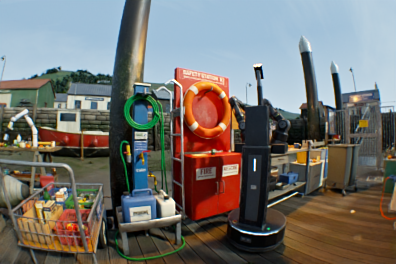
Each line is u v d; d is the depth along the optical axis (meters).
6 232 0.881
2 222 0.925
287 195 2.587
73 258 0.983
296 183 2.421
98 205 1.128
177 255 1.256
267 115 1.288
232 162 1.902
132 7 1.913
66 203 1.061
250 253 1.226
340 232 1.167
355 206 1.583
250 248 1.198
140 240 1.457
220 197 1.817
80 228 0.726
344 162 2.140
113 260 1.093
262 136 1.296
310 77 4.348
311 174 2.536
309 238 1.258
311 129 4.363
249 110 1.371
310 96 4.380
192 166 1.667
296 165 2.788
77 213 0.719
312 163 2.671
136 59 1.942
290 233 1.437
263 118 1.294
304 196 2.418
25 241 0.607
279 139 1.381
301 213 1.842
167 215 1.432
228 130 2.242
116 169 1.840
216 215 2.076
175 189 1.894
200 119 2.047
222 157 1.837
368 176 2.675
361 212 1.365
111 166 1.874
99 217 1.103
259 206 1.261
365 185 2.209
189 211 1.699
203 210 1.713
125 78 1.875
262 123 1.299
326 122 4.039
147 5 2.035
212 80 2.146
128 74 1.886
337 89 6.075
